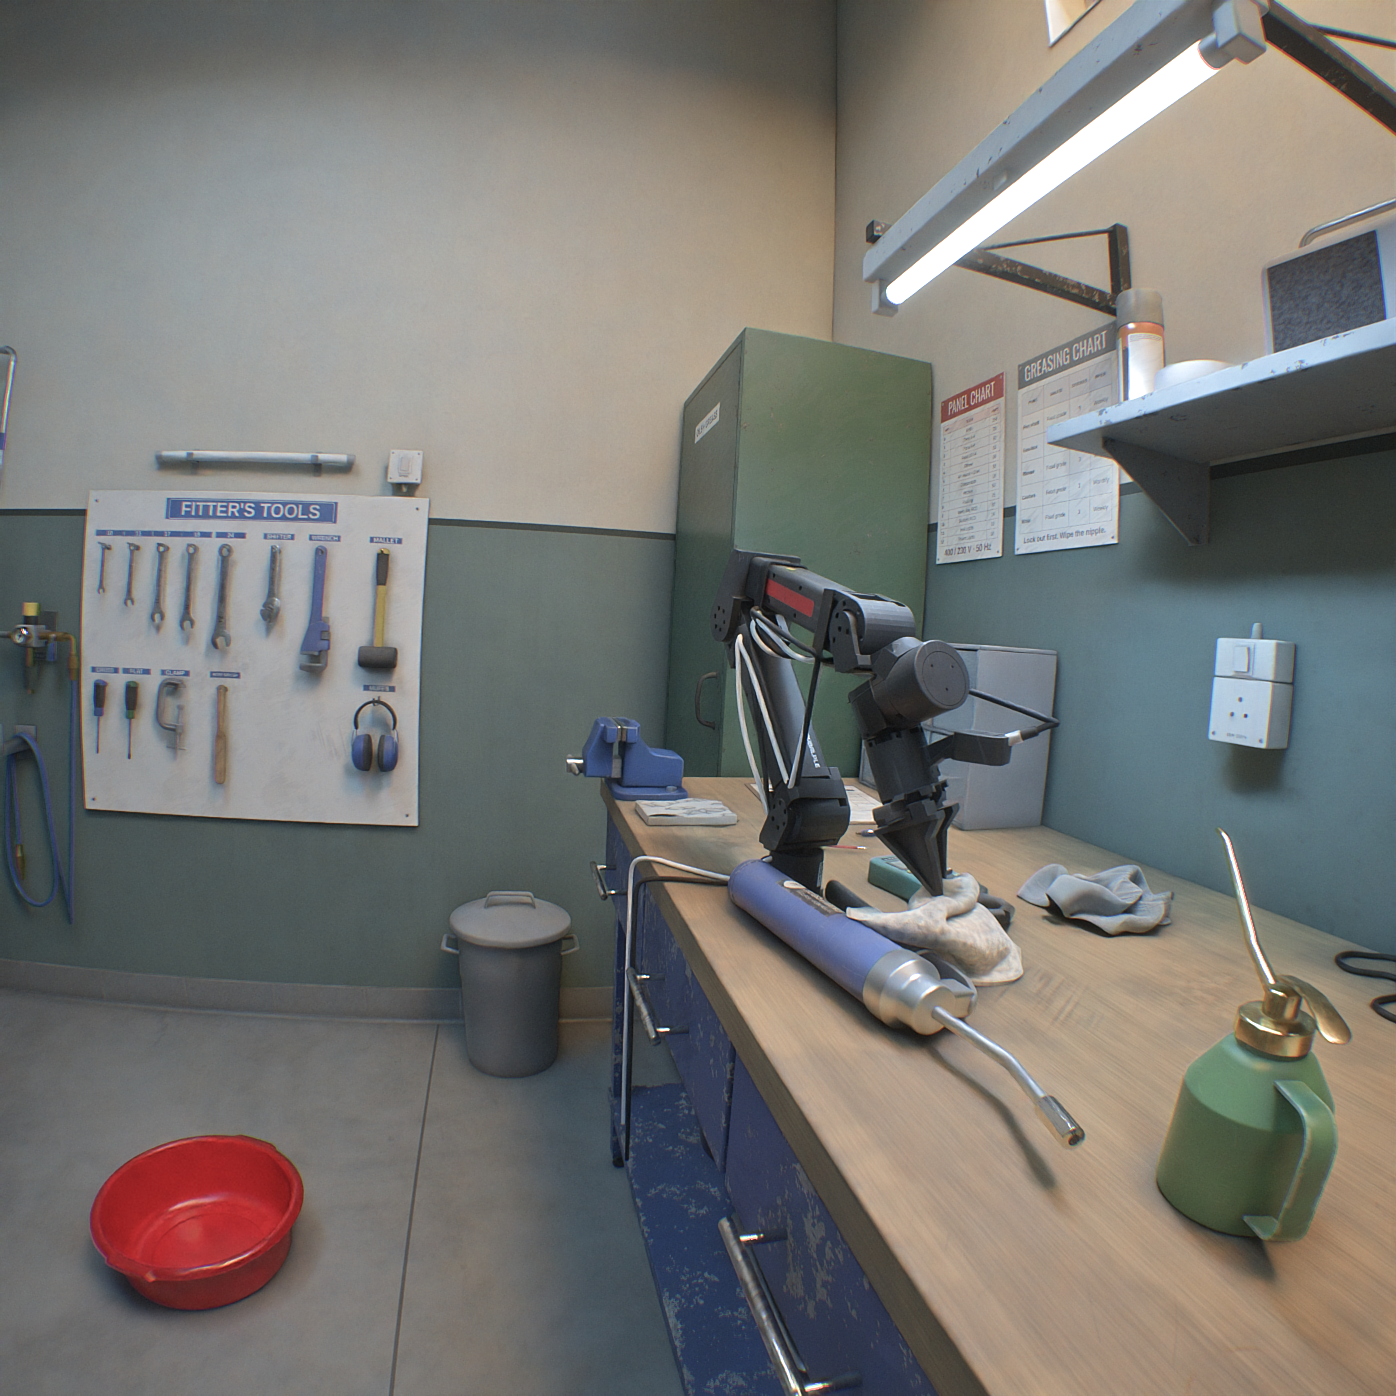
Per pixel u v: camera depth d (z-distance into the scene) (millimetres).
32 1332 769
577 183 1977
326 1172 1352
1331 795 714
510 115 1906
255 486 1843
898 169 1754
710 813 1165
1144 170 954
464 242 1918
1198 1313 244
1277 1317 232
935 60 1530
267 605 1824
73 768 1712
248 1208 1192
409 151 1848
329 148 1788
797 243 2153
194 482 1798
